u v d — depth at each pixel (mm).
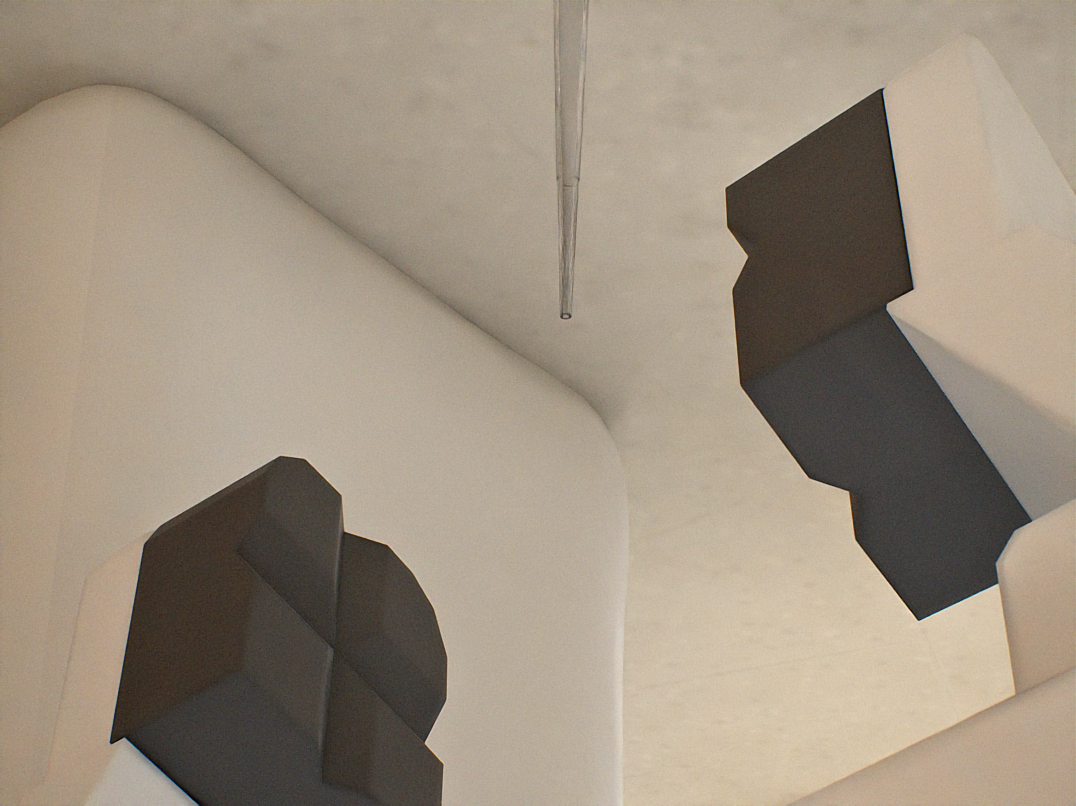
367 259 242
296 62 218
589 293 251
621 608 265
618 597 263
